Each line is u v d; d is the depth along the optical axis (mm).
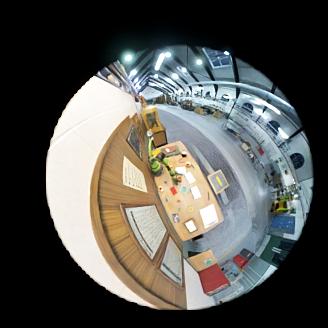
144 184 472
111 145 159
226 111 4377
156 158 458
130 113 411
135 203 257
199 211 728
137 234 143
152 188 644
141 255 79
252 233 834
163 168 904
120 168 223
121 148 250
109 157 149
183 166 951
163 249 194
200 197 796
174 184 825
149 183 612
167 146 1104
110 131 149
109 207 99
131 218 171
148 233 206
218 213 705
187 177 890
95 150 79
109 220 76
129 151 354
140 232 166
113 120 147
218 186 1728
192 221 678
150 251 123
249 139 2342
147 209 340
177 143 1132
